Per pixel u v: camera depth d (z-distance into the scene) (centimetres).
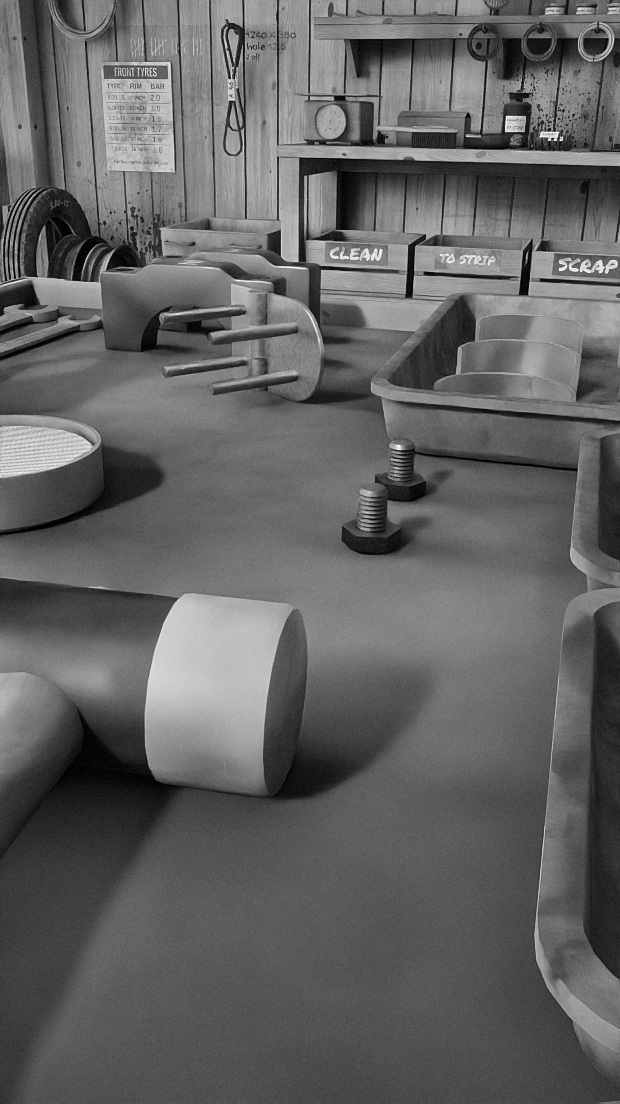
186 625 18.8
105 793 20.1
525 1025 15.1
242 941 16.6
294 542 32.2
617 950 15.8
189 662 18.3
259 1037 14.8
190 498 35.7
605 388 50.0
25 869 18.1
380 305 65.0
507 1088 14.1
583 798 16.2
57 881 17.8
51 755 17.7
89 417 45.1
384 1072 14.3
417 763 21.2
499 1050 14.7
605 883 17.0
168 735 18.3
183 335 62.3
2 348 55.8
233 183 424.1
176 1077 14.2
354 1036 14.9
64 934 16.6
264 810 19.7
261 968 16.0
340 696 23.6
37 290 71.3
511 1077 14.3
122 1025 15.0
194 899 17.4
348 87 396.1
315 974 15.9
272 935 16.7
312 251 362.9
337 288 365.9
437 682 24.3
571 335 55.2
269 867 18.2
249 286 54.2
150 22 407.3
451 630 26.8
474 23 355.4
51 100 431.8
